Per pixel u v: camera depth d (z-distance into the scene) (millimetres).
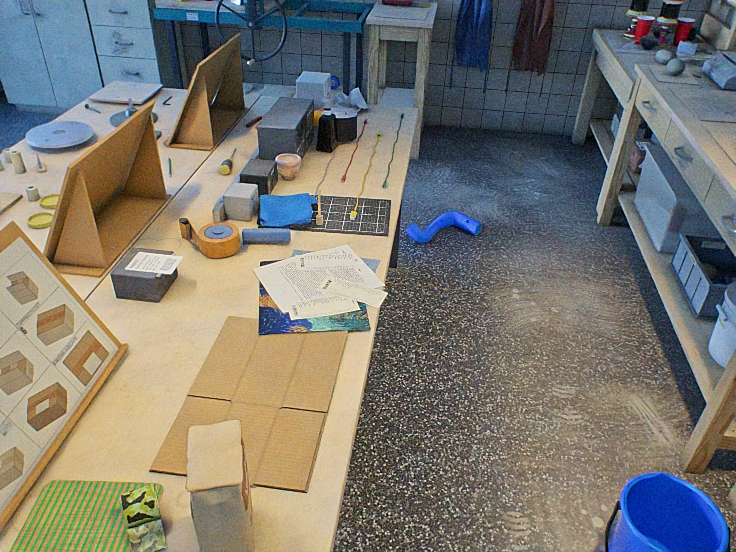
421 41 3661
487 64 4238
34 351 1113
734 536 1884
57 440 1089
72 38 4140
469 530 1871
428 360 2490
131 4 3957
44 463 1051
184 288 1505
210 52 4528
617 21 4044
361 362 1309
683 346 2322
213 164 2091
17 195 1840
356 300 1481
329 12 4254
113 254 1603
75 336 1206
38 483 1038
